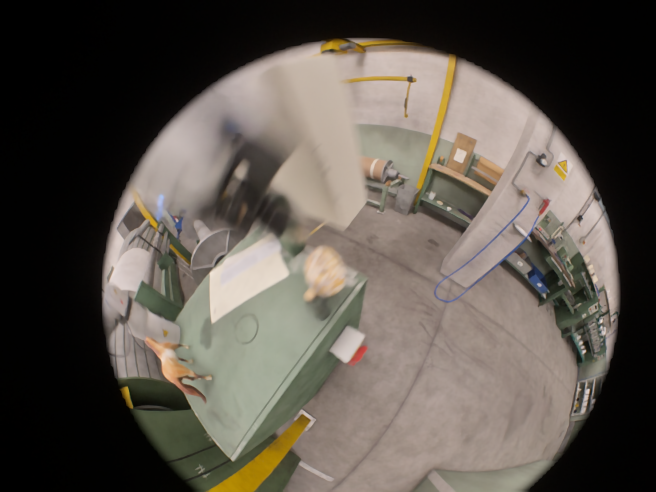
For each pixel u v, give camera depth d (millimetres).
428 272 1525
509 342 1145
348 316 390
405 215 2050
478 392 924
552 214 708
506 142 561
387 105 972
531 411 645
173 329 208
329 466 630
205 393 181
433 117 889
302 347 268
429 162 1455
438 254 1677
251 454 367
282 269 354
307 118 66
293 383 251
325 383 980
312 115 66
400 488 491
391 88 652
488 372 1008
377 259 1569
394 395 955
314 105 57
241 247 394
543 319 1289
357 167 174
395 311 1289
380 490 491
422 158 1563
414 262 1581
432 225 1984
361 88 753
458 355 1105
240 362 238
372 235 1759
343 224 245
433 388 975
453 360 1084
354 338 412
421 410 891
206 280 328
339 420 848
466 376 1009
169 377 93
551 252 802
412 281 1454
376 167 1765
